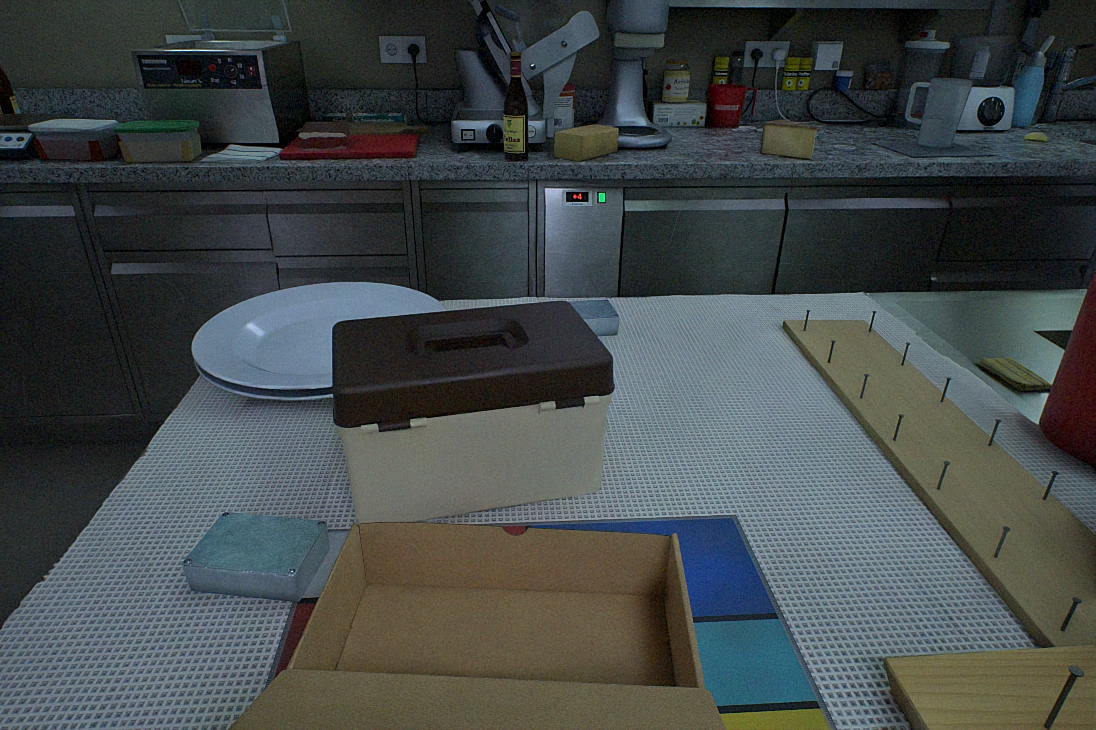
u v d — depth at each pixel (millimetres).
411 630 499
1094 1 2498
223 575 516
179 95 1951
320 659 443
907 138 2279
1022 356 902
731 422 754
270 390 751
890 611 524
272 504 627
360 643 488
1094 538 578
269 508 625
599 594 531
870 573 558
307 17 2363
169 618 513
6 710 448
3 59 2363
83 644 492
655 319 991
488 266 2054
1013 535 581
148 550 575
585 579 527
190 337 2097
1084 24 2532
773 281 2156
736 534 593
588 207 1994
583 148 1911
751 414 768
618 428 742
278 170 1852
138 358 2117
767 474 673
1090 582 535
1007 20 2509
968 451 687
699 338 937
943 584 548
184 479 658
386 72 2457
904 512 625
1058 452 712
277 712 346
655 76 2520
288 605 524
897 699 452
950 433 716
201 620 511
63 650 487
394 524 517
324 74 2447
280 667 473
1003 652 460
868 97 2557
